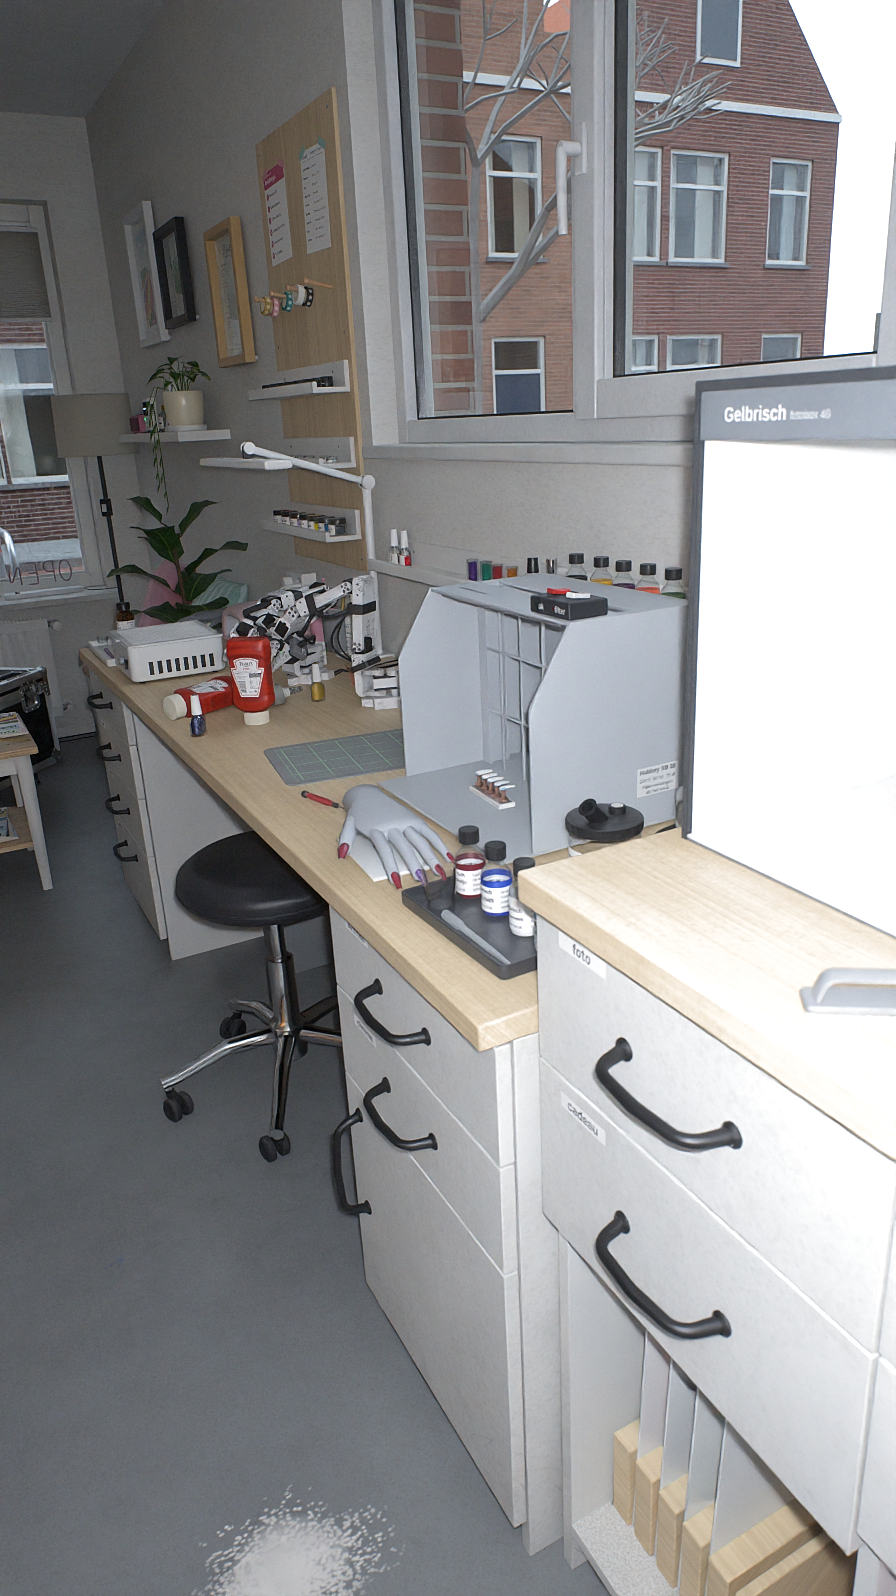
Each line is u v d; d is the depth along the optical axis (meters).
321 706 2.120
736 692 0.950
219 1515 1.325
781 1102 0.698
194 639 2.403
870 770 1.070
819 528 0.941
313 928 2.601
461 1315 1.242
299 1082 2.189
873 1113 0.600
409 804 1.537
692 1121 0.794
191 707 1.939
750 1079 0.722
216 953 2.745
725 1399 0.833
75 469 4.604
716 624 0.915
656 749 1.388
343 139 2.248
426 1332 1.376
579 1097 0.945
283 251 2.629
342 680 2.325
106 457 4.558
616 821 1.249
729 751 0.966
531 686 1.716
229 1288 1.674
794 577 0.944
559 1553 1.261
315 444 2.673
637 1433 1.190
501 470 1.957
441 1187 1.213
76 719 4.812
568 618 1.275
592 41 1.567
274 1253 1.740
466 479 2.079
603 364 1.725
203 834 2.661
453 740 1.674
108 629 4.767
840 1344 0.695
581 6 1.573
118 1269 1.723
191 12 2.894
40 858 3.145
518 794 1.549
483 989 1.045
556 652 1.268
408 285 2.310
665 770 1.406
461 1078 1.092
